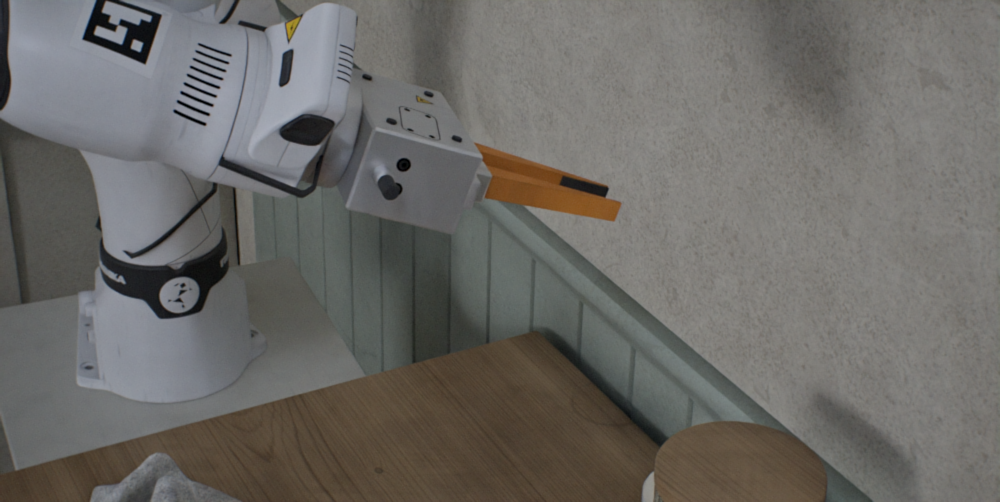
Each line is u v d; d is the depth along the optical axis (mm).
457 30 1635
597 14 1384
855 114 1107
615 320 1429
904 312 1105
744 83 1215
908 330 1106
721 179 1269
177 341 1514
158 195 1444
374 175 879
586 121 1440
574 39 1428
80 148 867
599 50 1394
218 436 1395
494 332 1691
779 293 1232
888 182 1092
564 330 1548
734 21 1210
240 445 1385
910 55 1046
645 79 1338
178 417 1511
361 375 1580
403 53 1767
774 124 1192
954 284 1055
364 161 880
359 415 1428
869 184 1110
